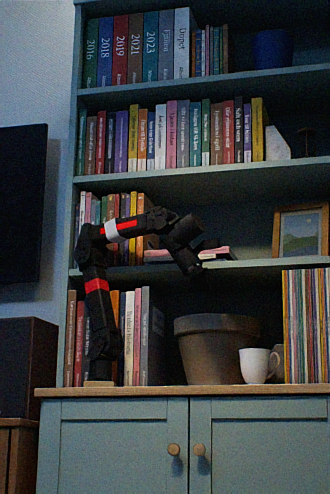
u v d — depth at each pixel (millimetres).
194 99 2642
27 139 2895
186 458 2106
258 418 2092
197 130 2503
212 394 2126
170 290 2626
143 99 2647
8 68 3092
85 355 2379
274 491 2039
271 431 2080
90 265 2362
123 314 2393
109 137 2576
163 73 2602
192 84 2544
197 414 2130
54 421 2218
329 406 2055
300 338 2197
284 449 2060
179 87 2564
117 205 2498
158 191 2608
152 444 2144
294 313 2219
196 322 2335
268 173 2447
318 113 2717
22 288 2830
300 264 2302
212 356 2319
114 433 2177
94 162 2557
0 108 3052
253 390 2100
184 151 2498
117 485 2137
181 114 2535
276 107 2689
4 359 2414
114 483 2141
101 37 2695
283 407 2082
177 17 2646
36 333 2437
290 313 2229
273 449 2067
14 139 2908
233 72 2655
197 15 2765
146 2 2695
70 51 3045
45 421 2224
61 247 2837
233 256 2441
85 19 2743
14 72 3081
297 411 2071
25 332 2414
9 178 2870
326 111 2713
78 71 2649
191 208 2735
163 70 2605
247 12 2744
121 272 2422
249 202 2692
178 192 2615
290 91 2580
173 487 2094
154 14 2670
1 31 3146
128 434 2167
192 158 2482
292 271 2252
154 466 2127
